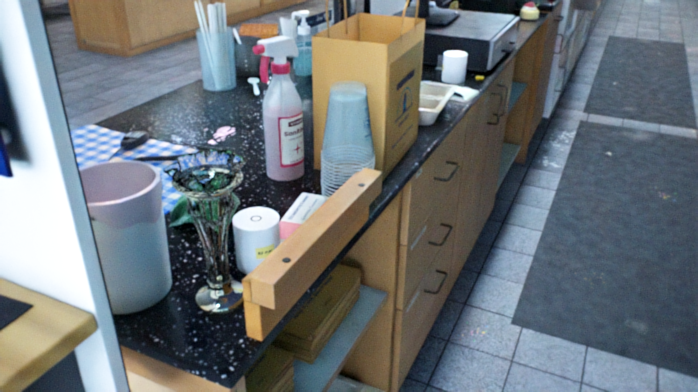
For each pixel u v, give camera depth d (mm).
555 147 3251
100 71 4438
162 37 5121
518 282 2148
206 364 709
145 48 4939
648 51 5134
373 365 1508
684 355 1820
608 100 3959
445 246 1712
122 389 624
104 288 568
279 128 1090
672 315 1989
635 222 2534
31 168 508
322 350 1205
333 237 829
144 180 812
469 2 2472
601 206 2656
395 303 1412
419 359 1796
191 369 714
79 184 514
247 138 1331
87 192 800
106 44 4842
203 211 722
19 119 486
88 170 794
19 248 574
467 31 1851
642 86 4242
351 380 1561
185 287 843
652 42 5424
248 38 1784
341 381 1499
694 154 3178
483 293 2088
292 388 1101
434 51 1841
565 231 2460
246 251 851
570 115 3702
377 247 1337
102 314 573
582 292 2094
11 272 601
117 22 4672
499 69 1848
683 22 6247
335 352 1201
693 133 3456
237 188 1115
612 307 2023
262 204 1061
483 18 2031
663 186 2839
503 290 2105
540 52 2780
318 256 795
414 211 1321
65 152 493
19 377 499
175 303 811
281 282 709
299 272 750
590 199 2714
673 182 2876
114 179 816
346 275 1311
